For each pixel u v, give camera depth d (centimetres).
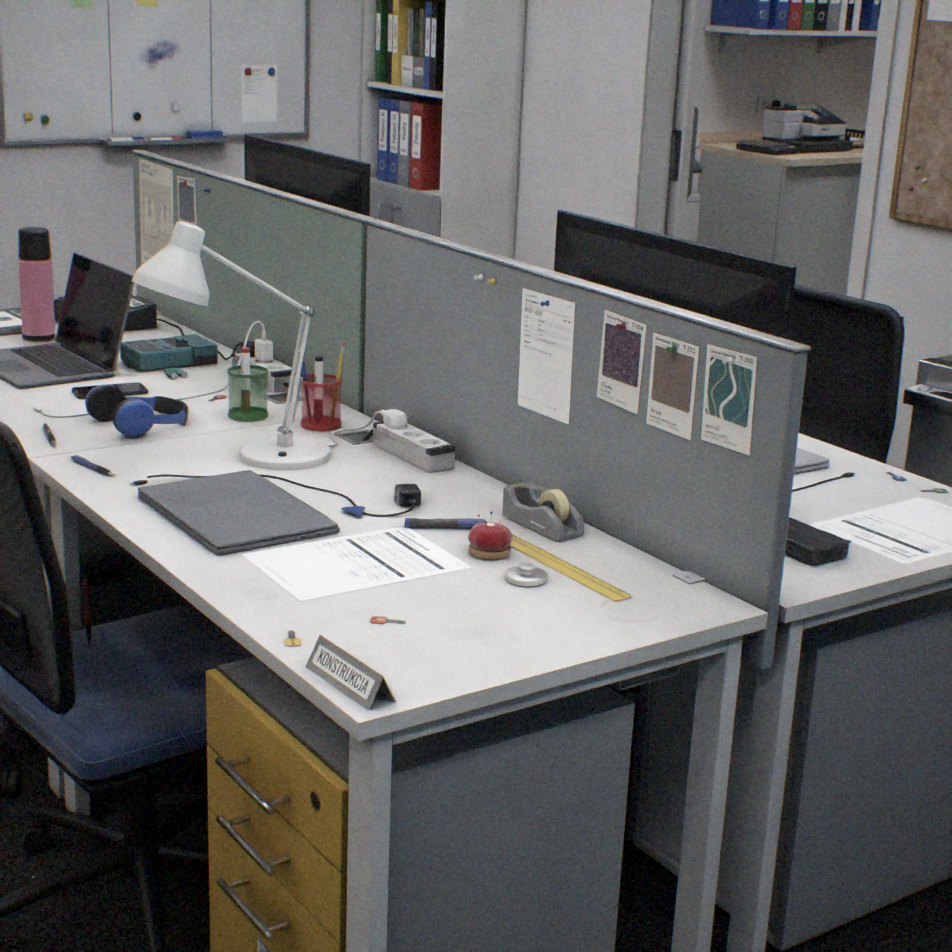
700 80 699.4
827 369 340.2
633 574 240.0
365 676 194.9
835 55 742.8
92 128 545.6
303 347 284.1
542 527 254.4
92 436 296.8
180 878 286.0
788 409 218.8
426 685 200.1
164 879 285.5
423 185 582.0
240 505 257.6
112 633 276.9
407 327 300.7
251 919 222.3
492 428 281.4
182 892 281.8
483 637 215.2
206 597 224.6
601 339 251.3
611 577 238.4
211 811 240.8
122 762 237.3
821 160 669.9
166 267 261.8
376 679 193.4
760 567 228.2
